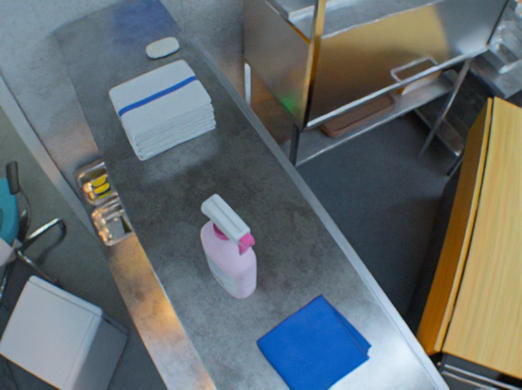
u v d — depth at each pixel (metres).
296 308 0.784
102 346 1.941
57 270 2.449
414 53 1.590
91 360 1.844
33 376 2.116
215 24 1.589
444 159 2.882
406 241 2.578
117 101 0.900
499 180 1.713
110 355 2.067
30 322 1.807
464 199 1.842
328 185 2.766
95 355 1.879
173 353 1.394
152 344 1.406
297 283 0.808
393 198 2.725
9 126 3.001
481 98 2.680
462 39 1.702
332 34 1.254
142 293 1.496
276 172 0.926
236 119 0.995
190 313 0.776
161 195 0.896
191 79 0.929
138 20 1.182
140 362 2.204
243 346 0.748
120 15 1.197
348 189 2.753
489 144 1.810
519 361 1.326
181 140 0.956
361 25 1.282
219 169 0.928
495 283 1.484
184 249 0.838
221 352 0.742
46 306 1.852
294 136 1.726
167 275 0.811
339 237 0.861
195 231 0.857
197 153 0.948
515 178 1.720
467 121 2.653
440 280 1.719
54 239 2.550
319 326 0.754
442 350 1.375
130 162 0.935
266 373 0.724
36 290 1.888
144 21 1.178
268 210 0.882
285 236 0.855
